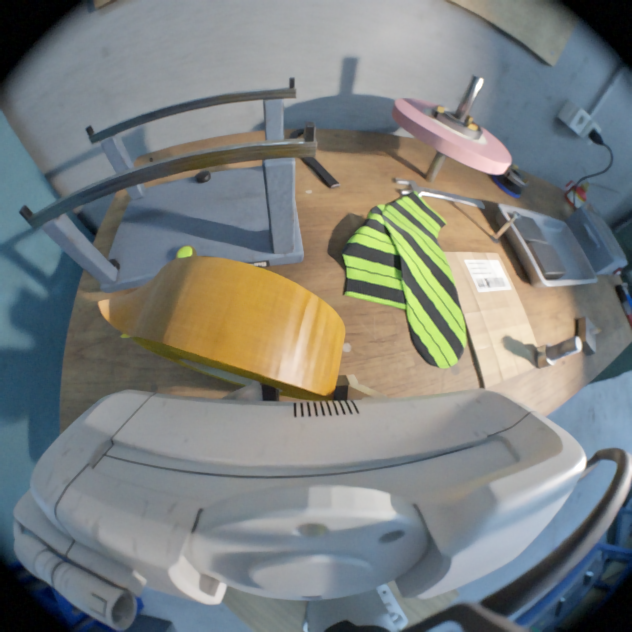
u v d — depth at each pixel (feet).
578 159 1.336
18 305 0.696
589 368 0.806
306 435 0.243
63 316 1.109
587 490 2.688
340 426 0.261
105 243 0.810
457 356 0.752
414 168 1.190
